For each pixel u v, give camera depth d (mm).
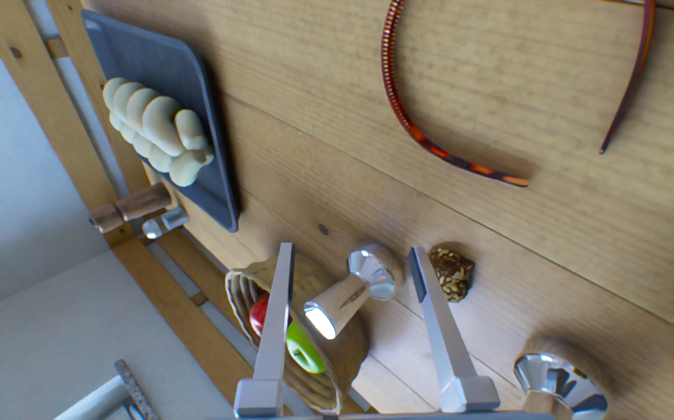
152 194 689
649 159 146
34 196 1072
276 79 296
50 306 1142
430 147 213
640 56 127
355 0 208
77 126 1038
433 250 257
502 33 162
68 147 1047
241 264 597
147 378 985
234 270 396
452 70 187
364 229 309
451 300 252
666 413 194
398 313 334
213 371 980
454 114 199
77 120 1030
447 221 239
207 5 314
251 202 449
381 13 200
